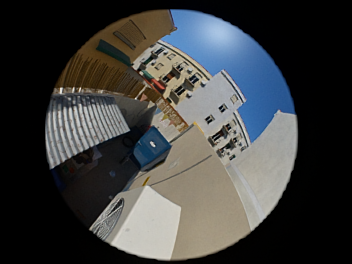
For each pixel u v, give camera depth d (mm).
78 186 773
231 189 281
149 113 3282
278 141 1606
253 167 2507
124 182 2171
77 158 701
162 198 290
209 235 119
